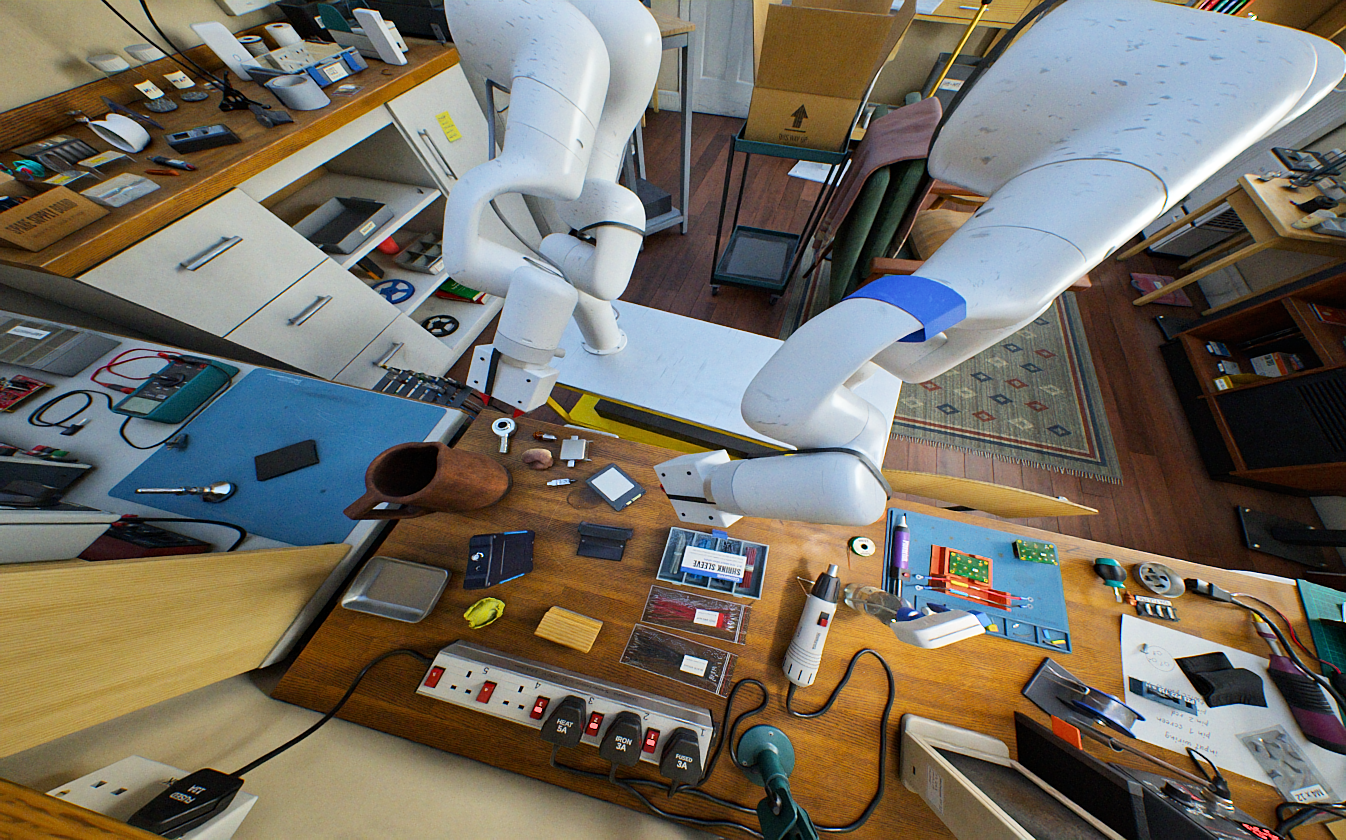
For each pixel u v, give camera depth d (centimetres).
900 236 104.9
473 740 41.2
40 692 28.0
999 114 16.7
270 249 80.9
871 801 39.5
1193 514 129.2
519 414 48.5
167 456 56.8
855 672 45.2
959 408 148.5
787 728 42.4
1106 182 15.2
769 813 32.7
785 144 103.1
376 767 36.9
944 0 169.2
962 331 38.3
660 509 54.7
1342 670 46.3
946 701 44.0
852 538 53.3
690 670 44.5
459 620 47.0
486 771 39.6
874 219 105.1
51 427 59.0
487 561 39.1
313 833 29.4
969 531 53.9
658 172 232.9
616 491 55.2
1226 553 122.8
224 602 38.1
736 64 241.2
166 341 100.7
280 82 80.9
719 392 75.4
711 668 45.0
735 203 217.7
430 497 39.8
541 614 47.5
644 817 38.4
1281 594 50.9
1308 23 174.7
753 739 41.3
